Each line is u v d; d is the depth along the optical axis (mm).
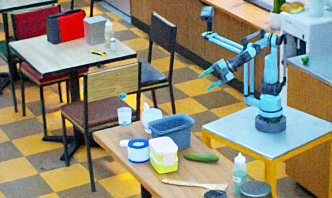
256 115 4517
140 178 4107
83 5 9697
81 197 5850
